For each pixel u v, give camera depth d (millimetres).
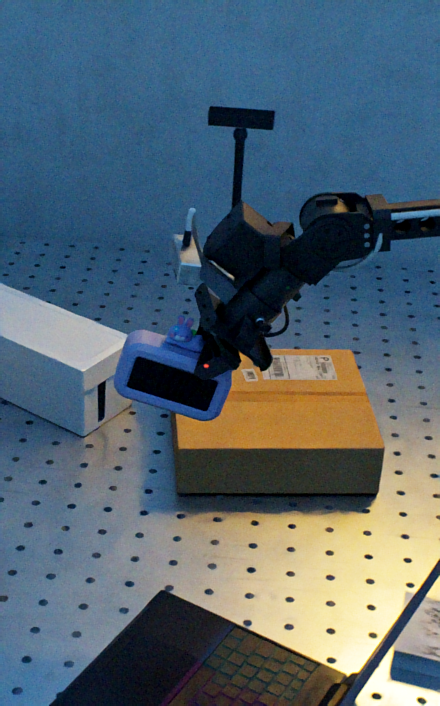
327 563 1552
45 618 1453
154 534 1598
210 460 1644
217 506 1654
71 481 1699
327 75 2348
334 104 2376
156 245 2587
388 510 1653
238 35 2329
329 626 1450
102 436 1799
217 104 2407
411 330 2118
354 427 1684
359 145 2413
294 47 2328
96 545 1576
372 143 2407
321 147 2425
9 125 2487
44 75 2421
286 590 1505
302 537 1598
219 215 2531
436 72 2317
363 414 1714
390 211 1261
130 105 2431
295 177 2466
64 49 2388
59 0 2339
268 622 1454
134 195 2533
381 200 1295
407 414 1868
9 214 2593
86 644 1416
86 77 2412
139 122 2447
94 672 1351
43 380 1798
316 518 1635
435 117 2363
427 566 1551
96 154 2496
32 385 1821
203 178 2493
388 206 1269
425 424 1844
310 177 2462
